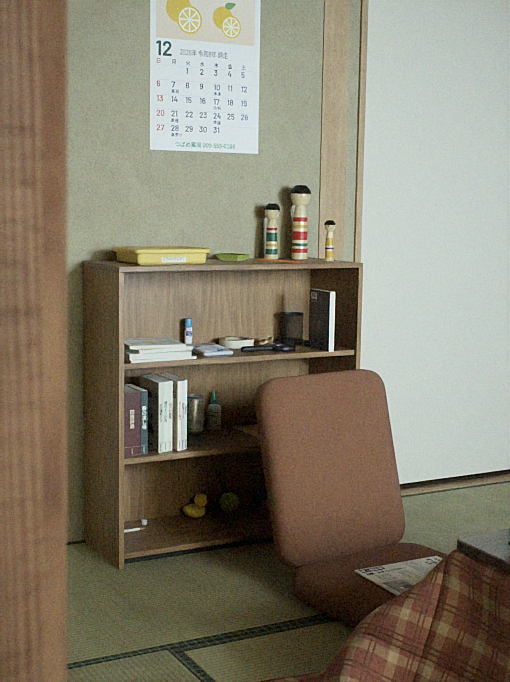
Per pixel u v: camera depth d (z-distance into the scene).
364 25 3.648
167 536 3.309
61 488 0.449
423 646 2.162
